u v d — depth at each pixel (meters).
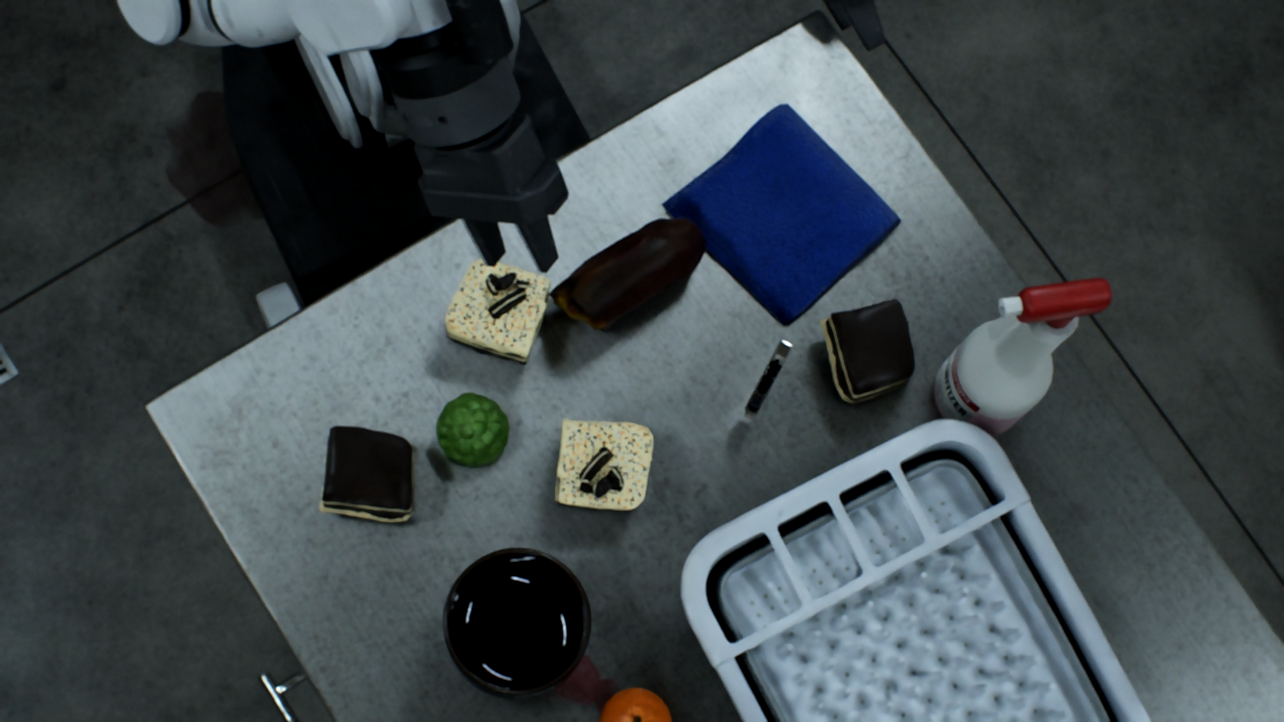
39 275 2.410
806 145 1.569
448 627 1.365
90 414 2.361
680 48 2.616
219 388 1.474
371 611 1.433
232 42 1.309
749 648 1.384
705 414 1.513
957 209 1.594
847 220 1.554
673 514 1.484
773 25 2.644
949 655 1.432
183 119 2.500
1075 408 1.550
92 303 2.407
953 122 2.629
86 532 2.314
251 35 1.270
